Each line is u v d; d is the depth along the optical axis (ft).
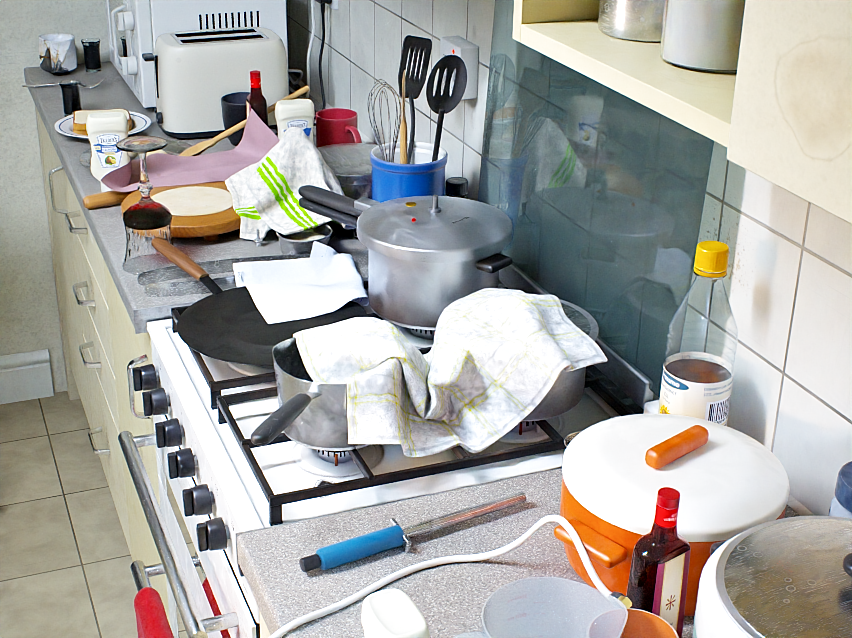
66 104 9.010
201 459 5.341
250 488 4.918
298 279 6.508
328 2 8.898
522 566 4.358
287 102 7.787
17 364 11.322
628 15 3.824
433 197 5.916
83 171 8.016
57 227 10.240
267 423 4.370
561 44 3.814
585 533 4.072
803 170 2.738
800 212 4.458
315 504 4.826
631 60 3.636
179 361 5.820
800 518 3.634
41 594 8.967
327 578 4.279
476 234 5.783
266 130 7.896
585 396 5.634
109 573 9.198
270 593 4.200
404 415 5.008
